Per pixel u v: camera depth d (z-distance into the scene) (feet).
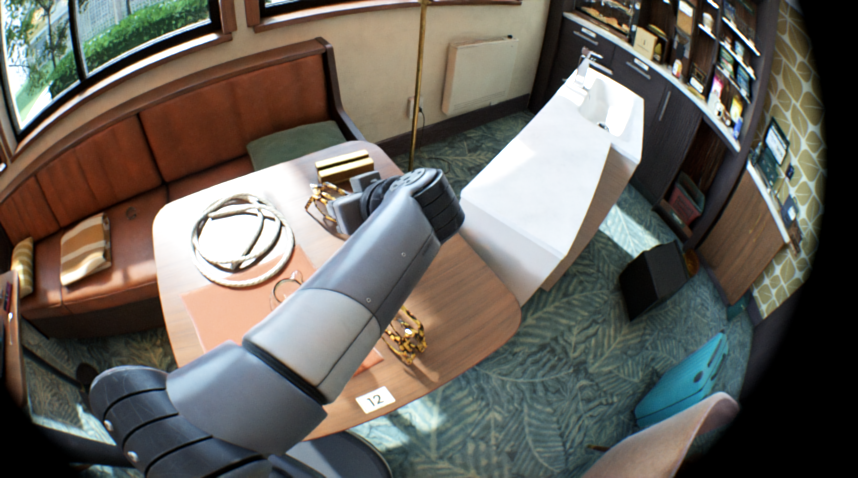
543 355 3.213
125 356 2.510
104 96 2.795
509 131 7.178
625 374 2.445
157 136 3.177
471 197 2.003
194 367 0.376
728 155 2.995
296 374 0.471
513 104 7.554
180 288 1.593
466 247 1.970
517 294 2.105
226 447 0.223
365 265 0.725
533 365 3.119
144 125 3.058
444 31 5.228
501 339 1.455
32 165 1.946
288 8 4.011
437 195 1.000
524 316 3.764
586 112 3.351
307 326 0.556
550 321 3.630
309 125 3.973
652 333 2.842
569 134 2.573
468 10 5.189
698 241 3.878
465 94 6.014
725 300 2.095
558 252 1.649
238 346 0.468
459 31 5.389
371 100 5.351
